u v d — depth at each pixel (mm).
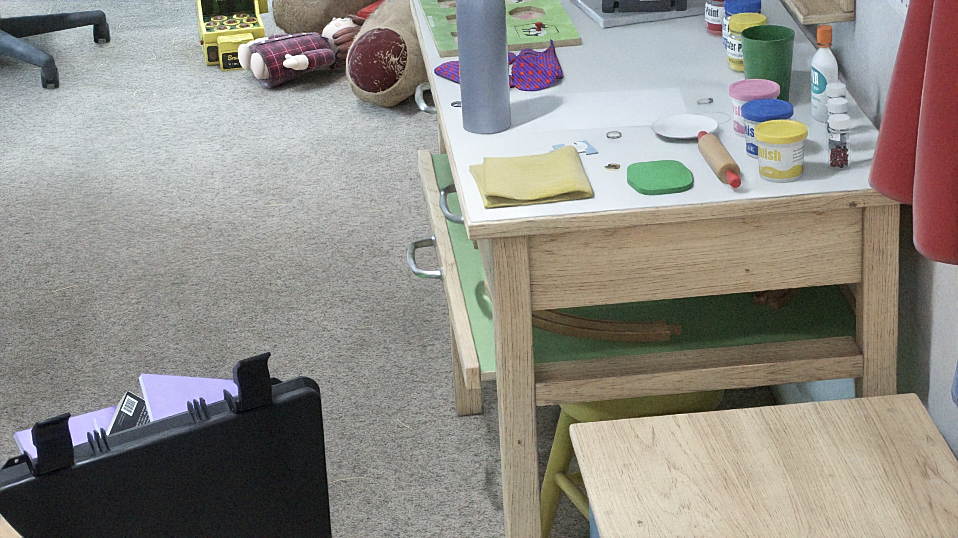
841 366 3063
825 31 3136
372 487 3834
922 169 2584
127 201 5073
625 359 3083
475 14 3138
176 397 3282
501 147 3153
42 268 4754
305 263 4708
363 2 5997
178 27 6222
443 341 4337
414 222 4879
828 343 3097
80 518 3029
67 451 2974
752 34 3249
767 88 3131
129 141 5424
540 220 2922
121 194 5114
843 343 3094
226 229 4896
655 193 2965
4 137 5493
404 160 5218
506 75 3189
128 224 4950
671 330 3163
